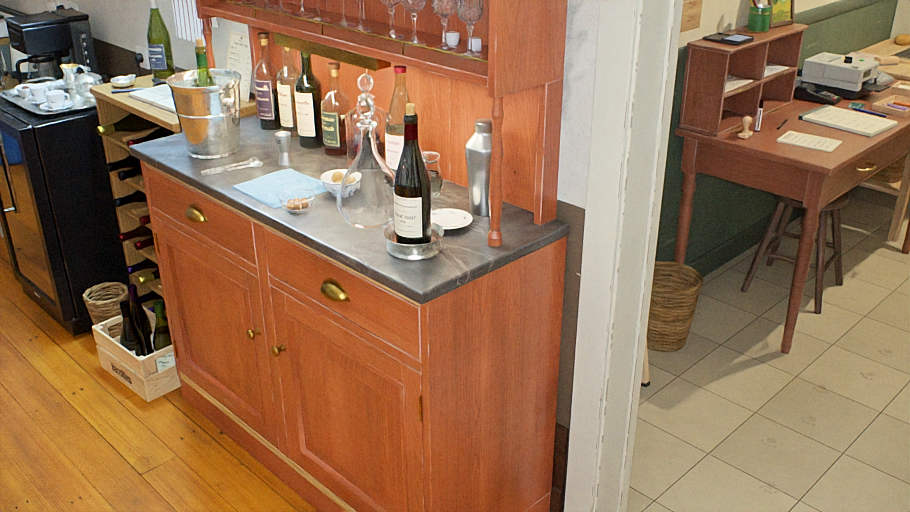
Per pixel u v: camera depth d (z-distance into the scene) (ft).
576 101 6.359
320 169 7.774
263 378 8.037
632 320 6.991
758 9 10.408
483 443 6.857
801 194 9.754
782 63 11.273
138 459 8.819
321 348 7.098
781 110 11.147
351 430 7.154
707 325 11.166
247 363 8.200
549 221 6.738
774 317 11.343
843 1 12.833
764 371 10.219
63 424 9.337
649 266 6.906
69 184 10.164
